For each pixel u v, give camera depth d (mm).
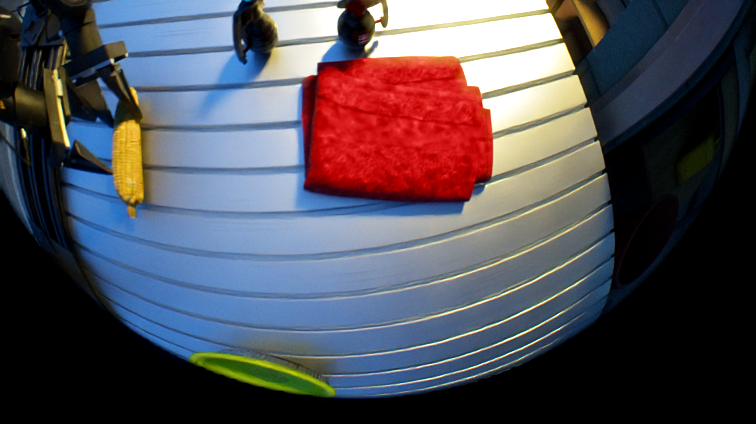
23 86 223
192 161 409
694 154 602
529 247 348
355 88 457
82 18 349
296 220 375
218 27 539
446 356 219
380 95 451
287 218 376
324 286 317
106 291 204
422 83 474
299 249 350
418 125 427
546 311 248
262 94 478
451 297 303
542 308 256
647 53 423
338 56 519
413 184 383
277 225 368
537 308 259
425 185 383
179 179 390
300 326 270
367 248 355
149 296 247
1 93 174
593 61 585
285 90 483
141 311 209
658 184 697
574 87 490
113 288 222
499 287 304
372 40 537
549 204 378
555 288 279
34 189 270
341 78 460
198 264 314
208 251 331
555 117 473
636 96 389
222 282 303
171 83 475
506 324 250
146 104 450
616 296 493
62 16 319
